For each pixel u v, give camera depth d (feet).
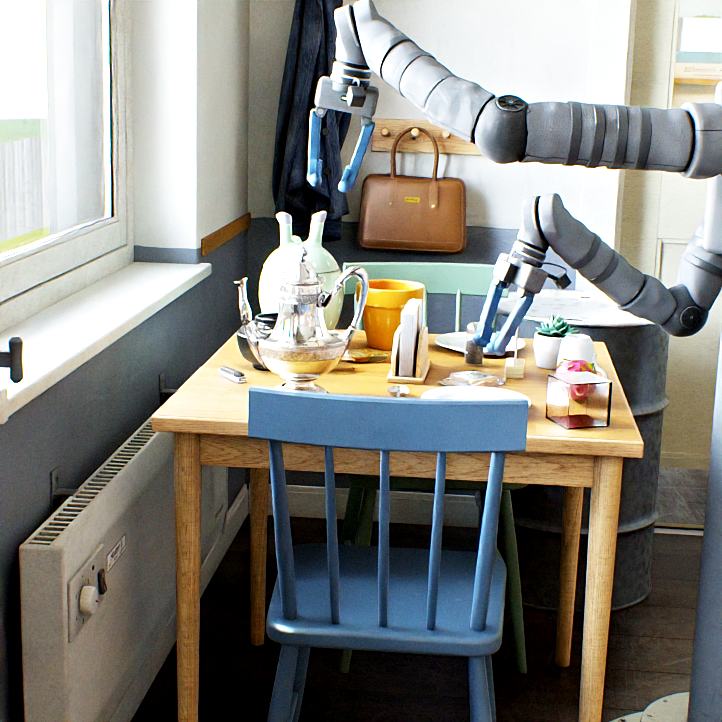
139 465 7.762
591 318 10.717
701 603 7.712
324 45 11.500
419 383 7.970
